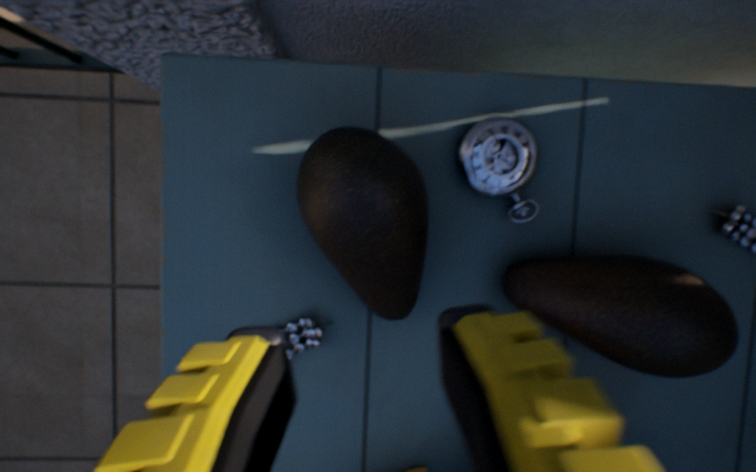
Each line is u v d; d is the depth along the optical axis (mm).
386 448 267
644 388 273
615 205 262
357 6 325
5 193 747
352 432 265
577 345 268
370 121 250
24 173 746
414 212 196
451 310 94
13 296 763
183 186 247
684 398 275
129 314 777
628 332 206
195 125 244
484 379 74
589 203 261
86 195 755
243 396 76
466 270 260
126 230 764
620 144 259
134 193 760
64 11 328
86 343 777
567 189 260
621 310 207
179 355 255
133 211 762
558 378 75
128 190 759
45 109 739
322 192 190
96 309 772
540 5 314
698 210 265
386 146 194
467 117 253
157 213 765
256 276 254
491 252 260
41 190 750
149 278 773
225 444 66
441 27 360
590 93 255
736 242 268
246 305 255
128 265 769
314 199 194
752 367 276
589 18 331
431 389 265
